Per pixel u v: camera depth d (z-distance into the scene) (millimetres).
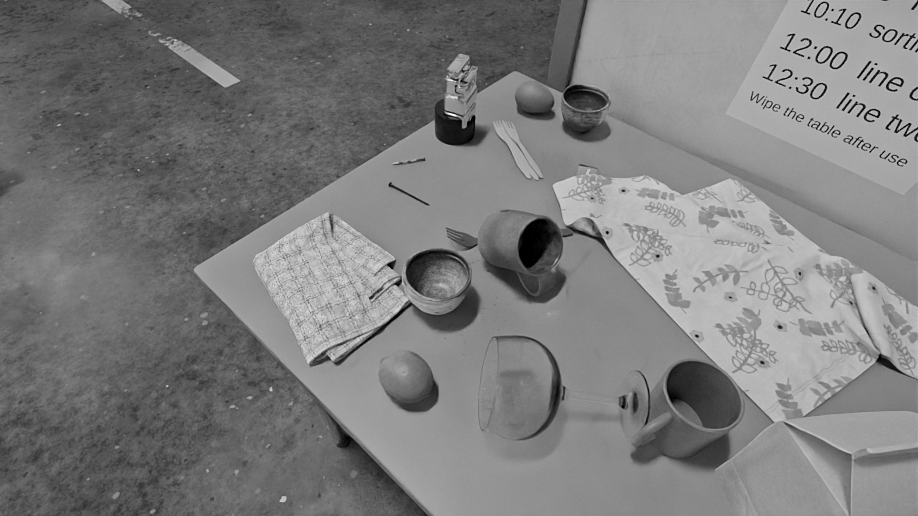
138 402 1326
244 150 1997
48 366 1384
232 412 1317
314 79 2339
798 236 773
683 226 770
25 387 1343
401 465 541
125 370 1383
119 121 2091
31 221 1722
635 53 939
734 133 900
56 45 2461
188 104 2183
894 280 728
